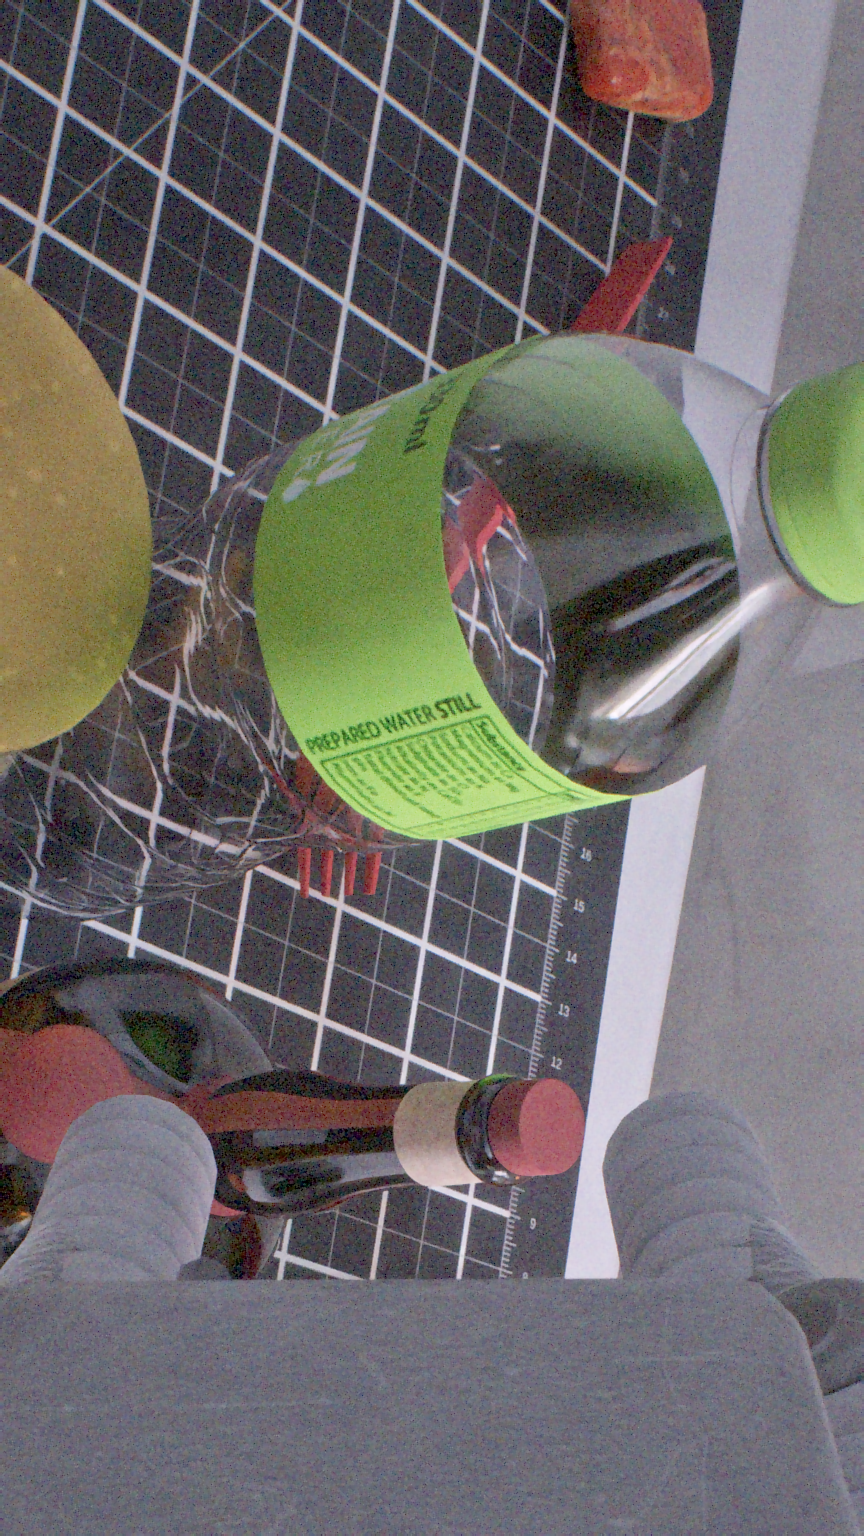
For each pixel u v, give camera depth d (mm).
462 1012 542
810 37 649
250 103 507
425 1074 533
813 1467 81
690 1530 77
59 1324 89
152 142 488
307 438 361
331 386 520
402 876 530
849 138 938
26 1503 79
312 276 517
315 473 349
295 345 513
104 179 480
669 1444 81
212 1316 89
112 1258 183
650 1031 593
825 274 1018
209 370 497
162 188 490
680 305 602
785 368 1085
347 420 356
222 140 501
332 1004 515
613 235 585
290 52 515
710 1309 89
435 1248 534
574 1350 87
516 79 563
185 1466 81
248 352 504
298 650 349
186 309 493
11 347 329
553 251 570
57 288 471
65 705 333
